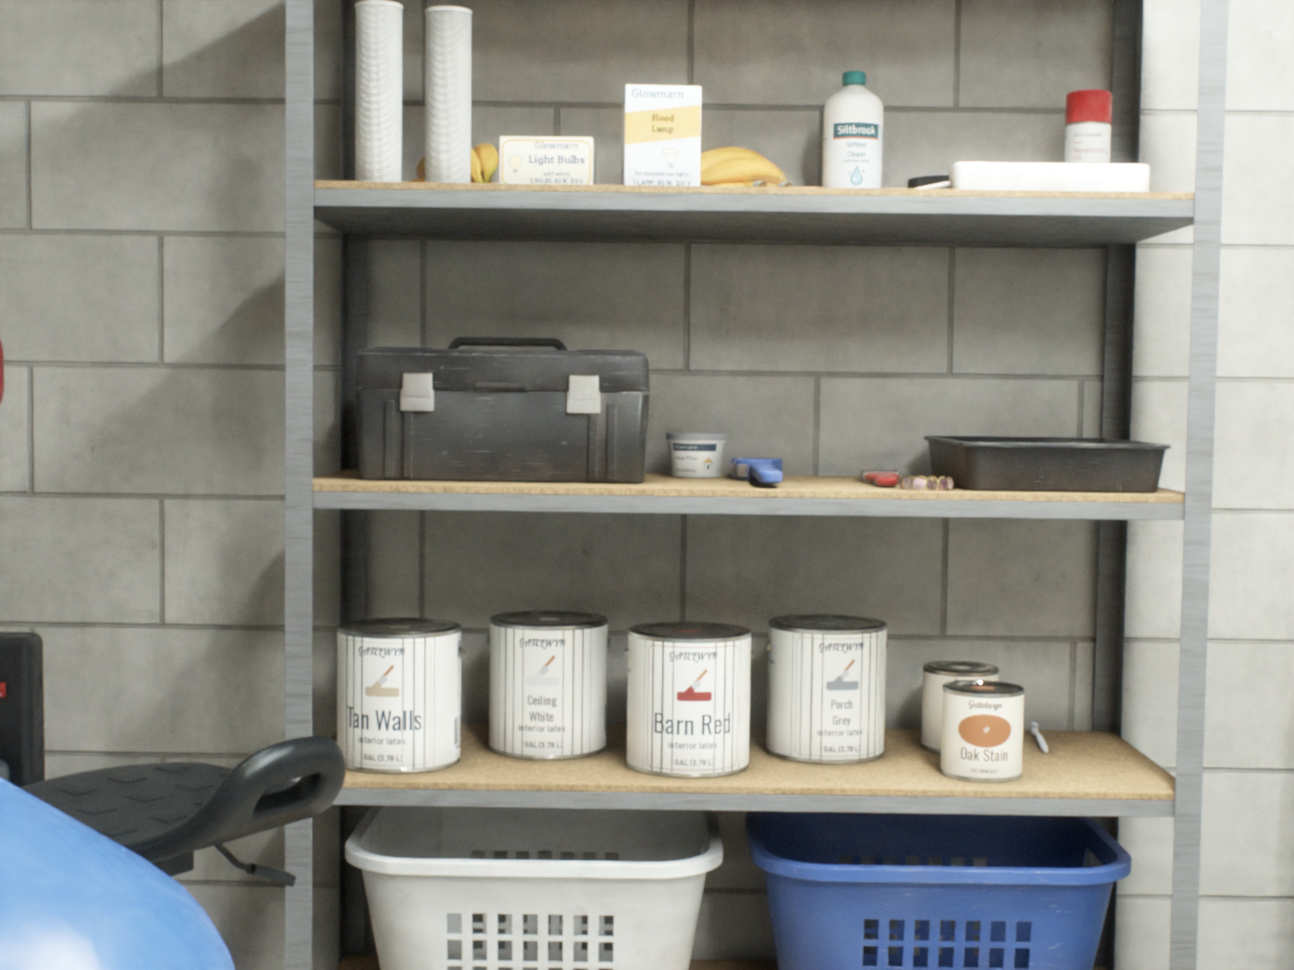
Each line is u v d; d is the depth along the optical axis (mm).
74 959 710
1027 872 2257
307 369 2208
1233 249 2621
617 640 2665
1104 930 2670
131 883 791
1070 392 2636
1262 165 2613
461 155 2316
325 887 2691
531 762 2370
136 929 754
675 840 2590
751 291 2630
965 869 2262
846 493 2218
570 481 2317
